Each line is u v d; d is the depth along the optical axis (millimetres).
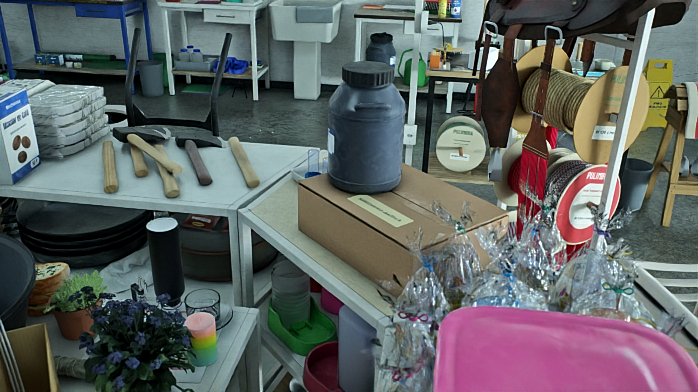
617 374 596
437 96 6048
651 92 5254
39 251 1980
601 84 1714
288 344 1679
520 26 1845
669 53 5594
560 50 2008
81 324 1437
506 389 572
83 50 6392
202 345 1358
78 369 1323
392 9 5565
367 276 1361
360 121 1350
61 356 1352
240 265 1729
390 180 1434
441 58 3766
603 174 1900
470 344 630
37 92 2034
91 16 5659
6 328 1230
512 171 2121
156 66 5766
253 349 1615
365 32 5833
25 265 1397
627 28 1845
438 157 3851
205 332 1348
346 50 6002
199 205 1667
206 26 6102
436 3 5703
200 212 1671
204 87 6132
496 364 603
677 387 580
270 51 6114
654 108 5274
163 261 1470
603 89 1725
